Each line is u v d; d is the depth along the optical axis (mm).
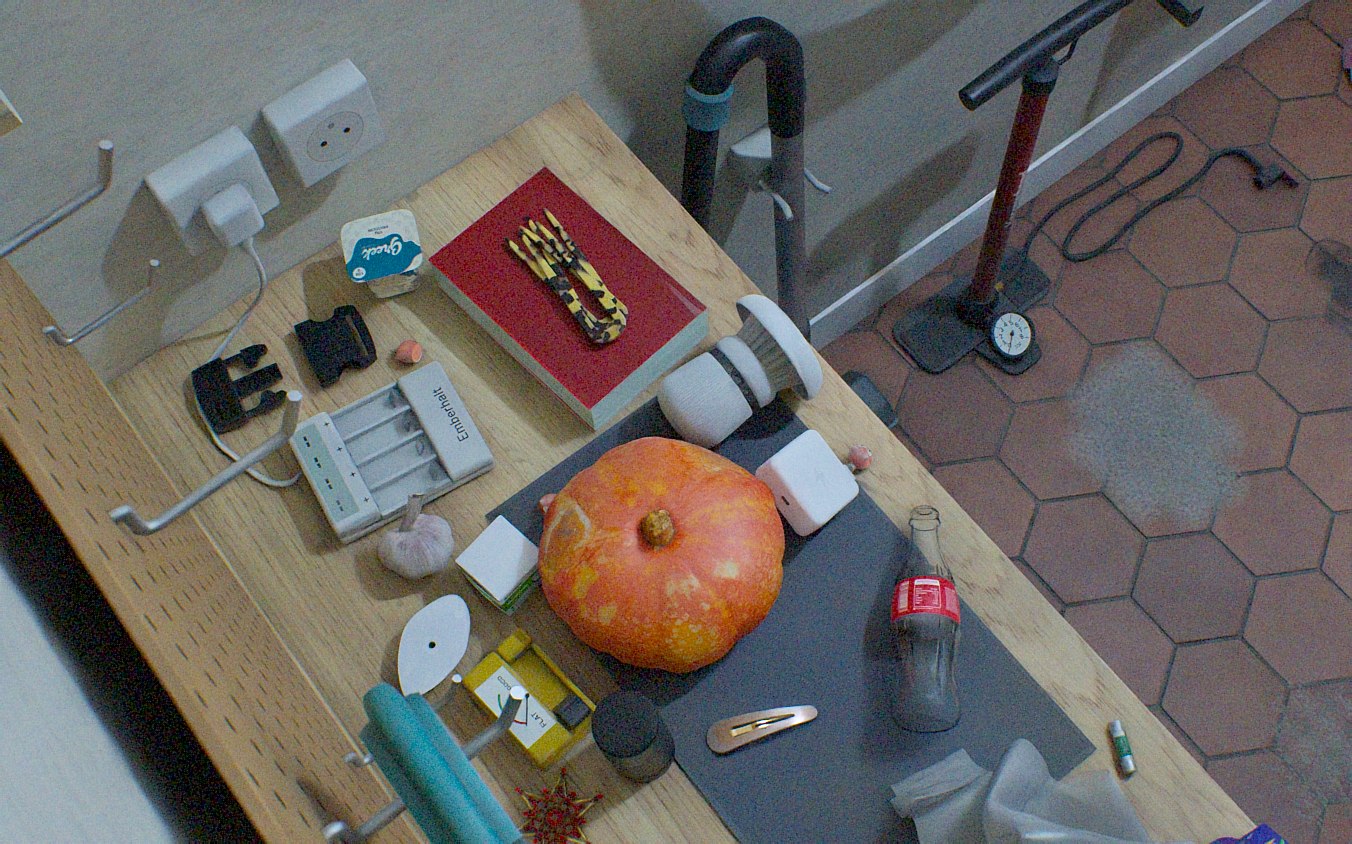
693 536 1155
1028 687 1206
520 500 1276
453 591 1247
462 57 1319
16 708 327
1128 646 2152
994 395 2319
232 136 1194
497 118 1414
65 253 1187
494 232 1337
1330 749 2090
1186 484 2255
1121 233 2426
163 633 421
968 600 1240
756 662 1216
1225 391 2318
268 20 1145
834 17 1669
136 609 403
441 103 1346
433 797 460
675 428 1273
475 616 1238
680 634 1141
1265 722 2105
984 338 2347
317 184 1319
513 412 1314
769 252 2001
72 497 436
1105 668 1215
